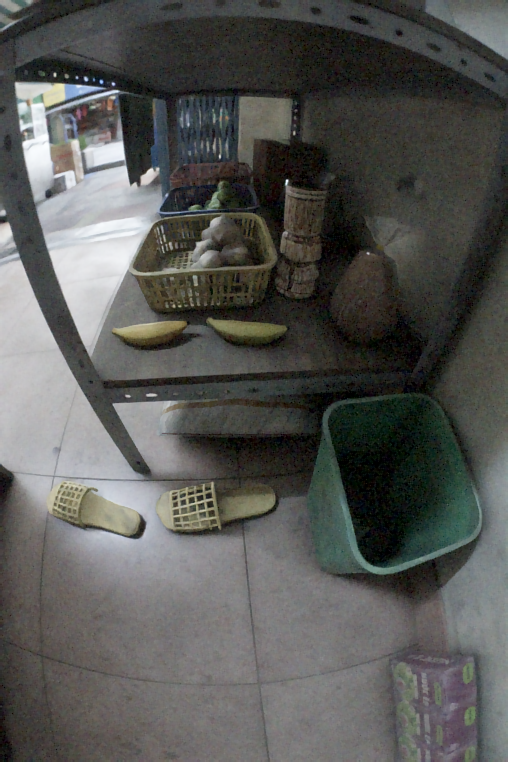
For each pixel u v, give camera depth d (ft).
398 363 1.478
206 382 1.426
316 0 0.285
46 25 0.214
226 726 0.892
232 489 2.029
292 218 1.449
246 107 3.392
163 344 1.522
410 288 1.647
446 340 1.322
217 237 1.625
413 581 1.482
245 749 0.756
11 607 1.205
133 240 4.690
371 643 1.276
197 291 1.726
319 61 1.019
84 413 2.384
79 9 0.210
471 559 1.030
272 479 2.086
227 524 1.862
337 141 2.232
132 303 1.762
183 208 2.990
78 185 9.447
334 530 1.247
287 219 1.481
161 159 4.065
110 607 1.401
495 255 0.907
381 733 0.753
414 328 1.660
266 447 2.254
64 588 1.424
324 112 2.322
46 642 1.108
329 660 1.225
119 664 1.131
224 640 1.336
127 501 1.920
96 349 1.495
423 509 1.424
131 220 5.435
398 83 1.042
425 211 1.329
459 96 0.683
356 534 1.716
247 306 1.714
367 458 1.834
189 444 2.250
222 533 1.819
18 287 3.886
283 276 1.745
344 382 1.508
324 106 2.273
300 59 1.030
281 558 1.713
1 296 3.752
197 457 2.182
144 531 1.789
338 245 2.387
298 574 1.639
